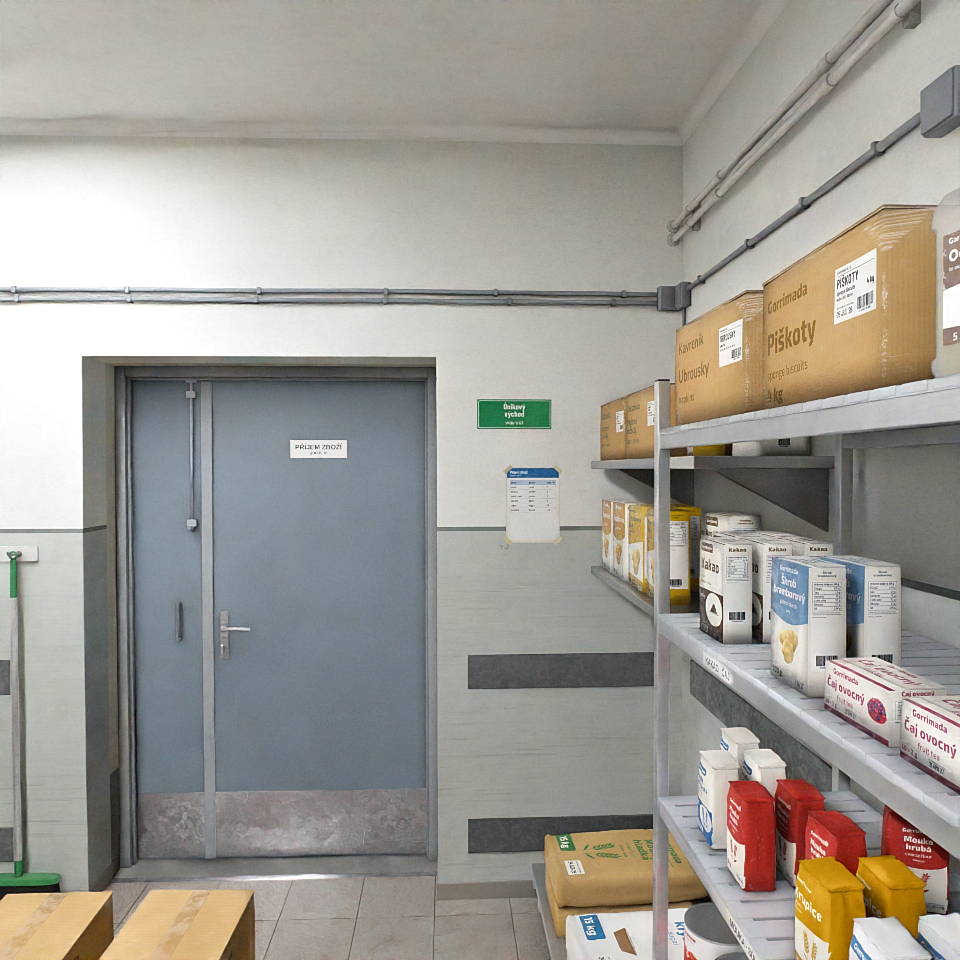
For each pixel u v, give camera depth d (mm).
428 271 3044
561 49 2455
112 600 3260
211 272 3003
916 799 780
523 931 2863
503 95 2761
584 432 3084
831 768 1895
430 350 3049
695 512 2395
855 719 963
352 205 3026
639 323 3089
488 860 3089
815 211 1980
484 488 3067
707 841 1512
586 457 3086
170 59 2503
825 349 1037
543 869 3009
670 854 2681
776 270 2218
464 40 2402
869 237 920
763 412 1159
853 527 1802
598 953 2130
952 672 1221
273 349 3018
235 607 3375
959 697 857
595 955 2121
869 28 1717
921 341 888
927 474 1522
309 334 3025
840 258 994
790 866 1354
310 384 3378
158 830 3370
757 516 1941
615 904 2545
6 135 2957
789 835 1358
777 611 1192
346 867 3330
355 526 3396
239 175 3003
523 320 3066
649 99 2790
